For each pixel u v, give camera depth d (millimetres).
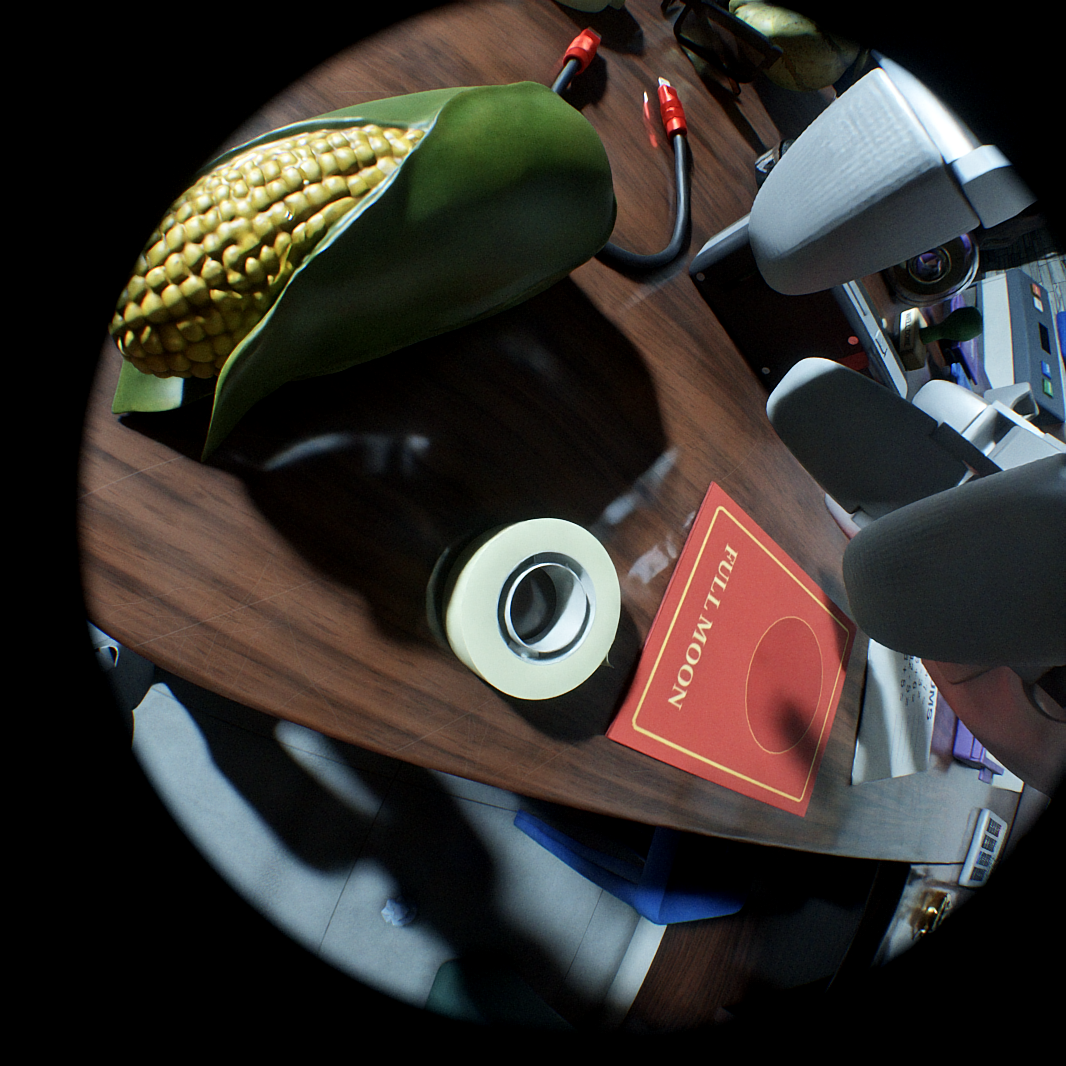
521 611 156
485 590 129
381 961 720
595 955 993
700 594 204
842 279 67
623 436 187
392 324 102
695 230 224
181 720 604
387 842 766
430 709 136
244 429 113
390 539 133
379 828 761
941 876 402
